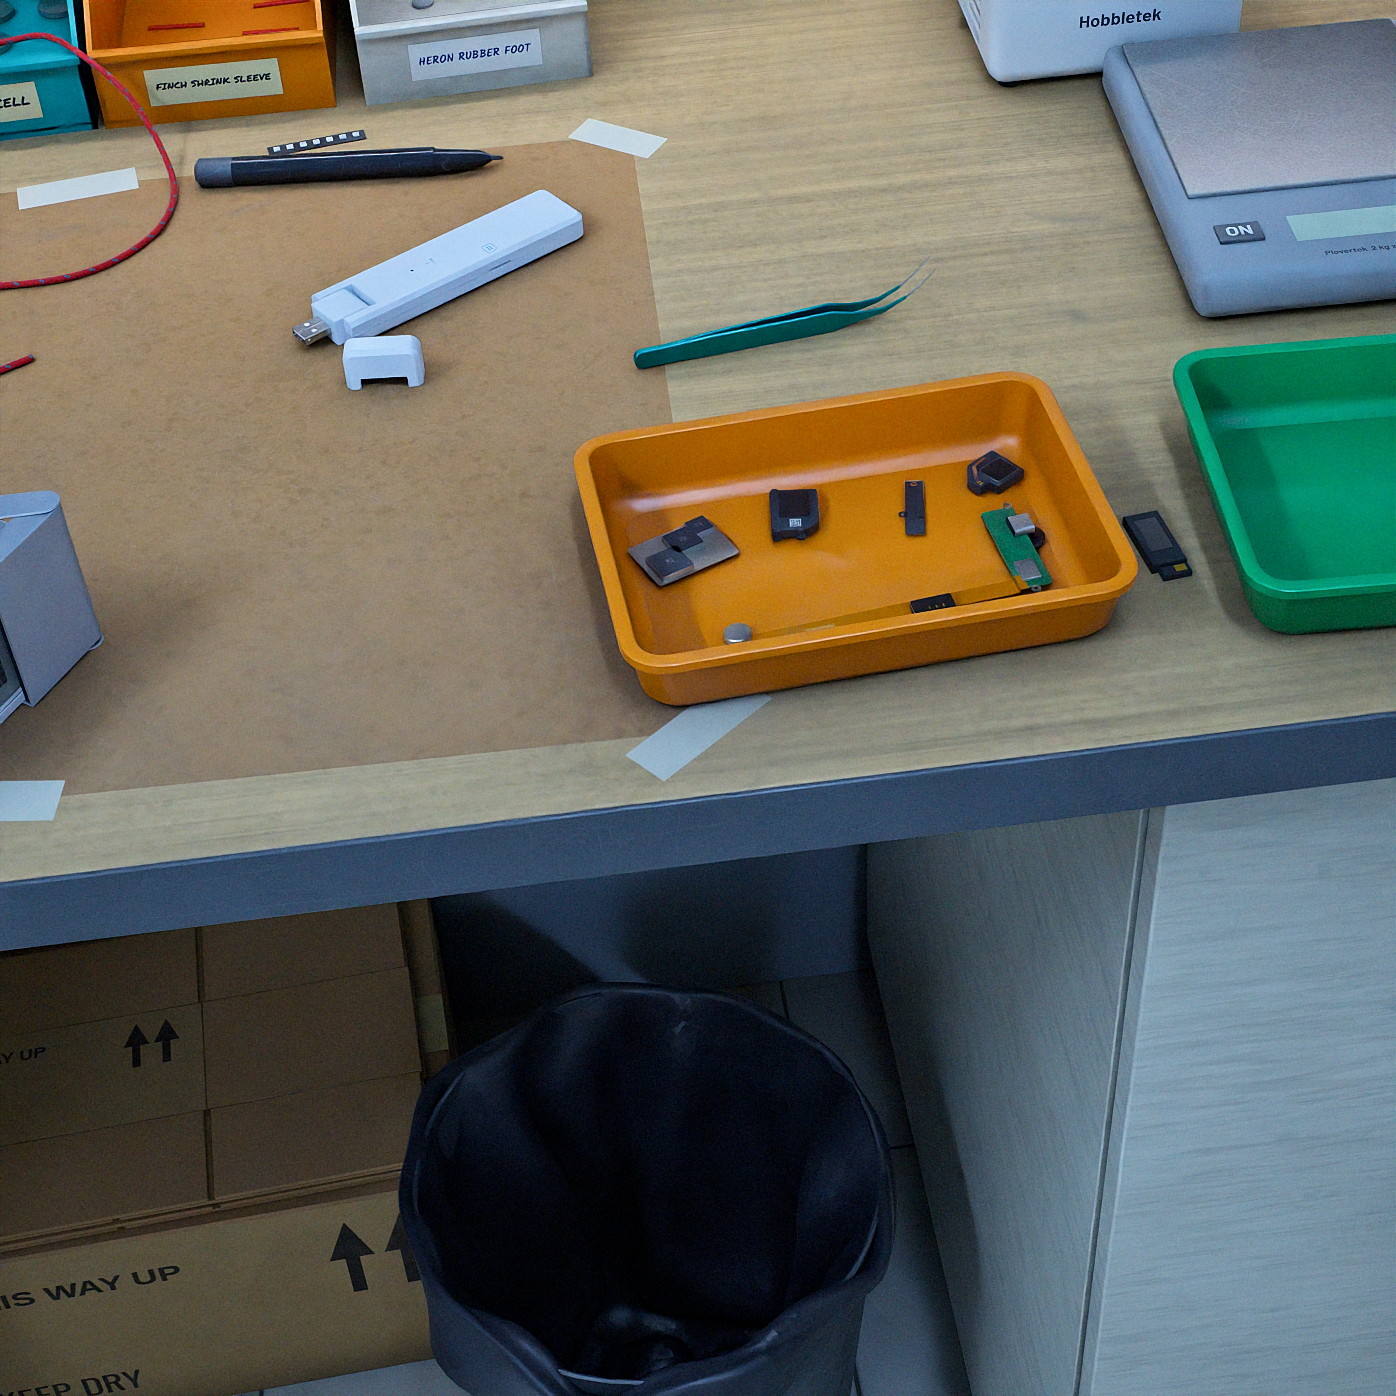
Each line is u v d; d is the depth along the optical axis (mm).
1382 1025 949
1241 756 785
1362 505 852
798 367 933
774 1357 1269
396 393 933
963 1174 1442
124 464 908
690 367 936
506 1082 1424
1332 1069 966
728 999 1443
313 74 1081
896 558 844
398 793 776
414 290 962
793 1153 1451
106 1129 1531
